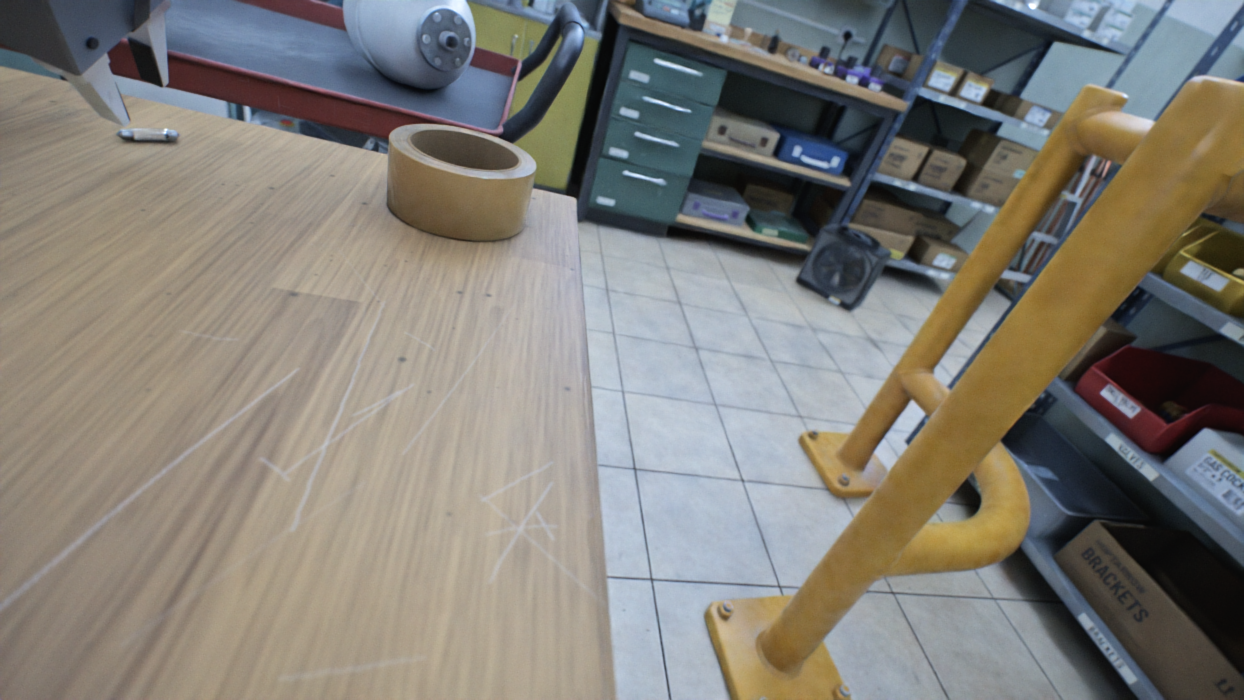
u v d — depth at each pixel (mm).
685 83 2253
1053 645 1300
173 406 212
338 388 243
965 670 1177
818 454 1592
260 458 205
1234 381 1317
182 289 267
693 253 2650
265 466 203
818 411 1833
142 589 160
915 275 3349
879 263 2454
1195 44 2995
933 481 742
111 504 177
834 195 3007
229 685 147
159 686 143
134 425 201
